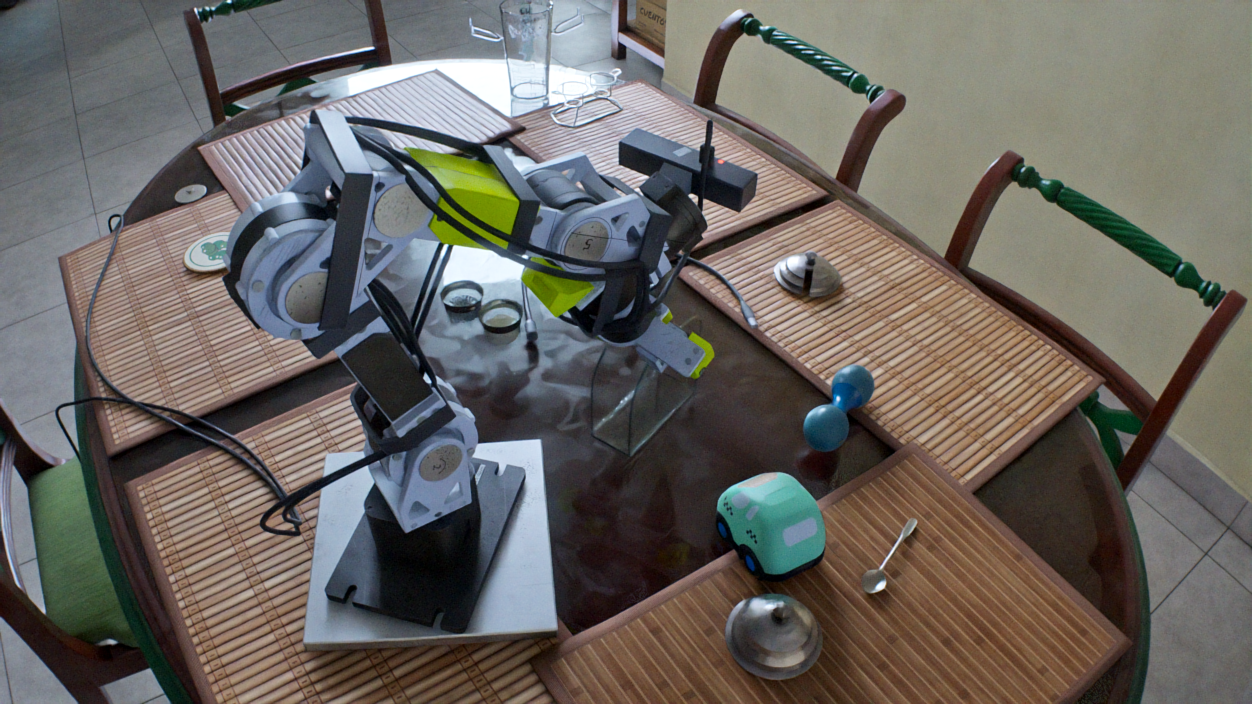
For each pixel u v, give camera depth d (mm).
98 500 845
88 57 3587
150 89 3280
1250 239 1488
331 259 516
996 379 970
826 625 741
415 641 709
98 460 877
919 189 2231
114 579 784
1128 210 1719
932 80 2055
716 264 1121
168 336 1008
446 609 718
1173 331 1718
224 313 1040
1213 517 1747
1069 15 1663
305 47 3522
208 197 1237
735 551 799
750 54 2597
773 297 1073
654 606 756
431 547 725
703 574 781
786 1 2377
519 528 793
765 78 2582
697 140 1359
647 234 653
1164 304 1717
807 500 755
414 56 3422
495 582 750
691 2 2736
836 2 2221
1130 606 754
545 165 666
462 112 1422
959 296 1082
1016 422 920
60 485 1200
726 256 1134
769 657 698
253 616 734
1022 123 1878
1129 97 1617
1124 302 1808
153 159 2844
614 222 691
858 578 776
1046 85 1783
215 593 749
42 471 1232
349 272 527
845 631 736
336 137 519
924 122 2130
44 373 2047
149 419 906
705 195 758
